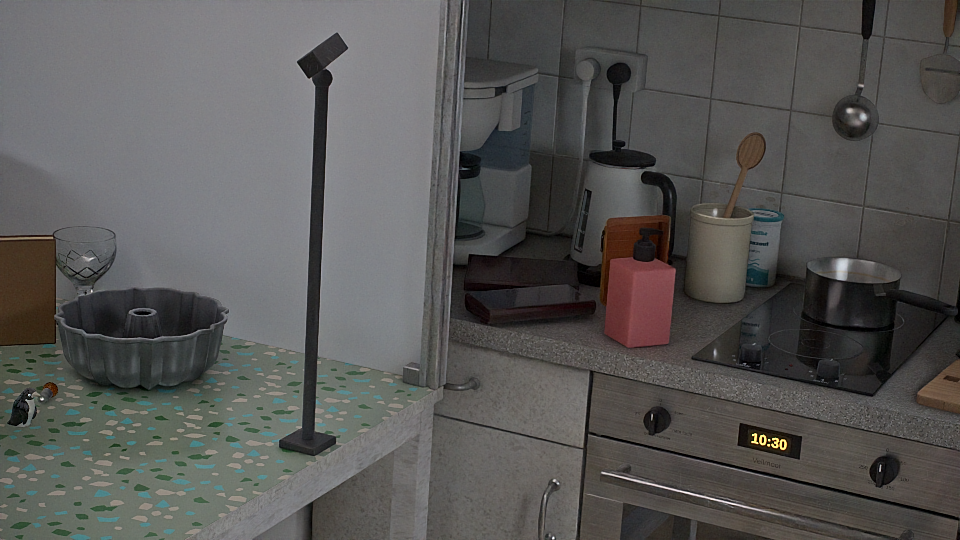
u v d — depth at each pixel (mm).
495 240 3393
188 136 3078
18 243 2973
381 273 2973
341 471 2726
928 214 3277
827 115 3319
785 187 3383
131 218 3167
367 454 2791
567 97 3534
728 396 2873
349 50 2909
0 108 3239
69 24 3135
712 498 2883
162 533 2368
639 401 2967
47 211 3244
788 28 3316
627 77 3412
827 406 2805
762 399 2849
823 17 3283
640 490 2935
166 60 3064
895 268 3198
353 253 2988
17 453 2589
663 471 2975
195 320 3007
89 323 2983
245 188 3051
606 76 3442
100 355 2815
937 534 2796
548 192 3595
